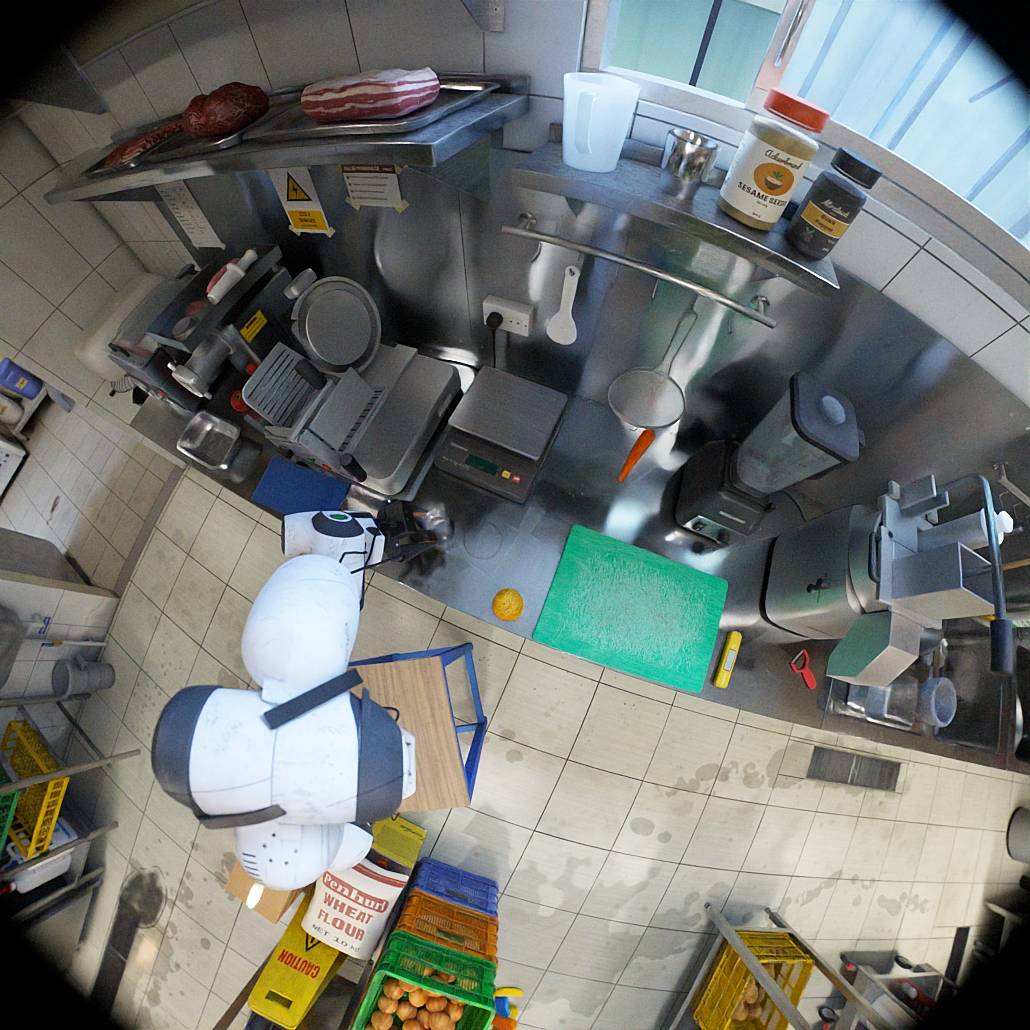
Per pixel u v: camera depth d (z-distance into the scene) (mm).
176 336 674
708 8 544
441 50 328
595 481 955
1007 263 256
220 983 820
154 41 292
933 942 843
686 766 1411
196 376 750
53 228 672
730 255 495
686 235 500
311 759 204
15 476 1783
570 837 1293
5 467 1660
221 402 1022
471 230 653
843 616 589
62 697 1038
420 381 944
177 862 1055
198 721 185
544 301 775
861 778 1317
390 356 953
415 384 940
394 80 272
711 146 317
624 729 1482
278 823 196
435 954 708
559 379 1016
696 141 325
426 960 674
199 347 738
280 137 303
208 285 715
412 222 669
